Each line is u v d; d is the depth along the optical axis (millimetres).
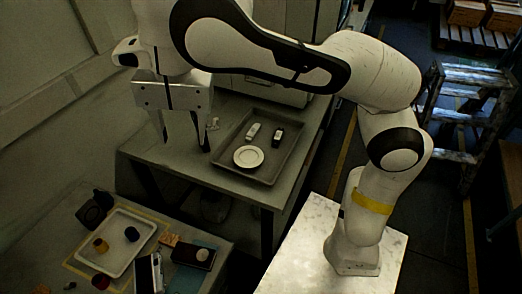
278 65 376
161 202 1438
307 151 1160
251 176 1015
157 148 1154
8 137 767
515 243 1588
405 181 652
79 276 807
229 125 1258
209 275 817
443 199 1964
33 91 807
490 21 3484
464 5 3512
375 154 525
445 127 2322
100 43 940
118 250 857
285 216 1681
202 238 893
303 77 398
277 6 1022
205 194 1525
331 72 401
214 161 1091
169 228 914
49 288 784
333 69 398
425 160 612
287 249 1077
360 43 436
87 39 920
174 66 451
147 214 947
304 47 373
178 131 1225
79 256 826
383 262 1050
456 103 2721
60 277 805
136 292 733
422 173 2119
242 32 338
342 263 998
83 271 817
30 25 761
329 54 396
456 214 1885
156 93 496
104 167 1140
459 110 2140
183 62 455
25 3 736
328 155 2226
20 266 823
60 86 858
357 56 425
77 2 834
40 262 832
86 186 1020
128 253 852
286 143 1183
